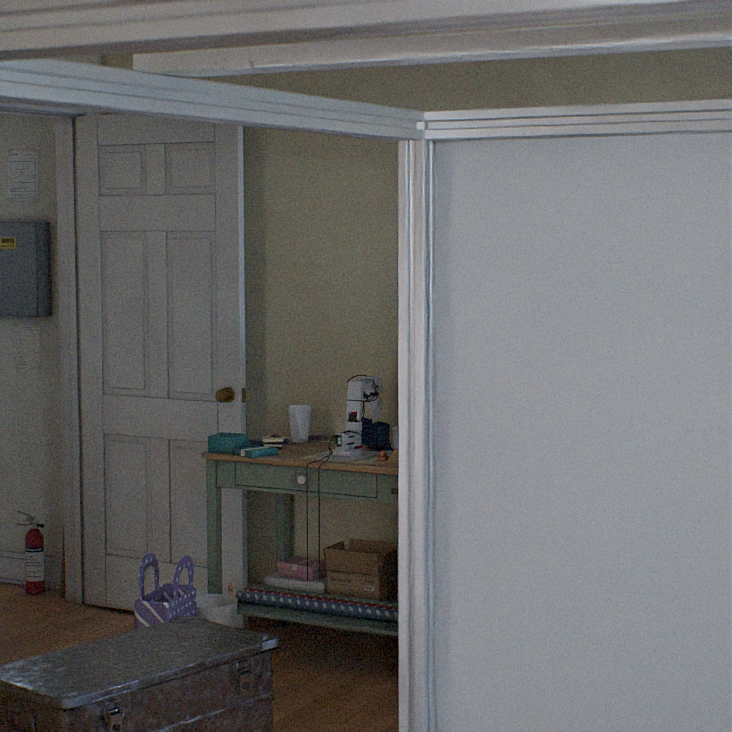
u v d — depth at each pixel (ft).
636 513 4.944
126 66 20.638
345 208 19.233
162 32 2.301
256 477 18.002
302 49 3.604
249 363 20.101
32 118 21.471
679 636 4.909
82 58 20.428
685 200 4.783
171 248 19.745
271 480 17.907
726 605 4.827
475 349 5.167
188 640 15.018
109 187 20.156
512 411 5.122
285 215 19.655
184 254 19.630
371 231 19.086
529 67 17.922
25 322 21.836
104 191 20.223
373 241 19.084
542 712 5.160
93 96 3.560
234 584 19.644
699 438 4.824
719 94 16.899
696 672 4.892
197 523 19.876
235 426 19.434
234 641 14.977
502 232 5.085
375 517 19.397
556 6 2.003
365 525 19.475
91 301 20.455
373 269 19.117
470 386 5.188
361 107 4.700
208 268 19.457
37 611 20.692
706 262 4.767
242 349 19.336
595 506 5.009
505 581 5.185
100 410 20.529
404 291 5.167
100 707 13.463
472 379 5.182
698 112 4.664
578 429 5.015
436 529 5.294
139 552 20.422
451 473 5.249
